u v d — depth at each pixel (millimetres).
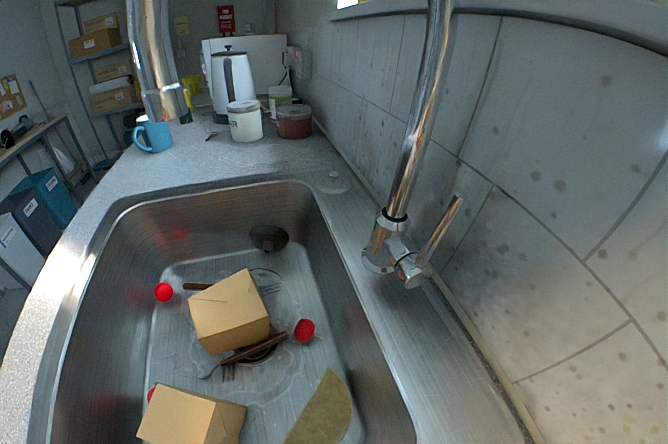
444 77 146
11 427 83
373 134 387
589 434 88
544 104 124
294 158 519
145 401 267
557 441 114
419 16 214
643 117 64
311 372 337
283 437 262
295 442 238
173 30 1866
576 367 114
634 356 73
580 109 101
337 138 566
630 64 61
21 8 796
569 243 125
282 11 1031
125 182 431
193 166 483
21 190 1100
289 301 433
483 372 190
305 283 466
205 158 513
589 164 104
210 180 440
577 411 105
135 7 72
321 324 401
